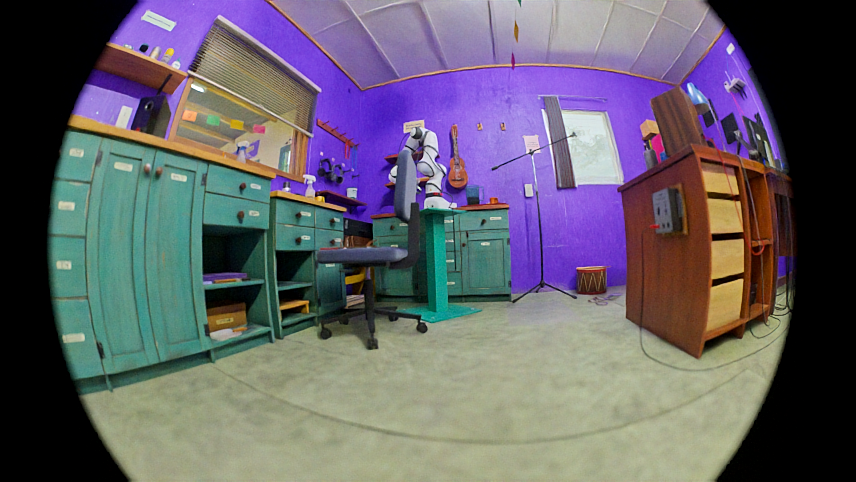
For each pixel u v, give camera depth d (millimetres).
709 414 204
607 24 1374
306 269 1542
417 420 572
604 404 481
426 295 2271
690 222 572
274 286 1209
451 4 1594
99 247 303
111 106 349
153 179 523
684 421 251
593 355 806
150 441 194
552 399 585
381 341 1259
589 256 2278
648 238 913
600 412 454
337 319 1319
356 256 1220
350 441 469
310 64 1953
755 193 386
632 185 1019
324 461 383
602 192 2238
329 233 1693
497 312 1761
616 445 312
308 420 534
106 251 335
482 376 812
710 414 201
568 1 1275
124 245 416
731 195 451
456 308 1935
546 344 1028
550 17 1566
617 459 270
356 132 2929
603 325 1121
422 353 1080
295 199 1341
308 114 2021
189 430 323
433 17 1779
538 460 357
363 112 2983
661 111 617
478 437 479
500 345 1102
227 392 576
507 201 2519
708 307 453
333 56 2232
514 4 1499
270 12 1258
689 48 989
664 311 747
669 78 1725
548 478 296
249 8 1031
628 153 2129
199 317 720
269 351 1011
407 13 1713
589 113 2342
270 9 1242
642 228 969
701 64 1041
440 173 1912
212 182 809
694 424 217
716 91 1003
